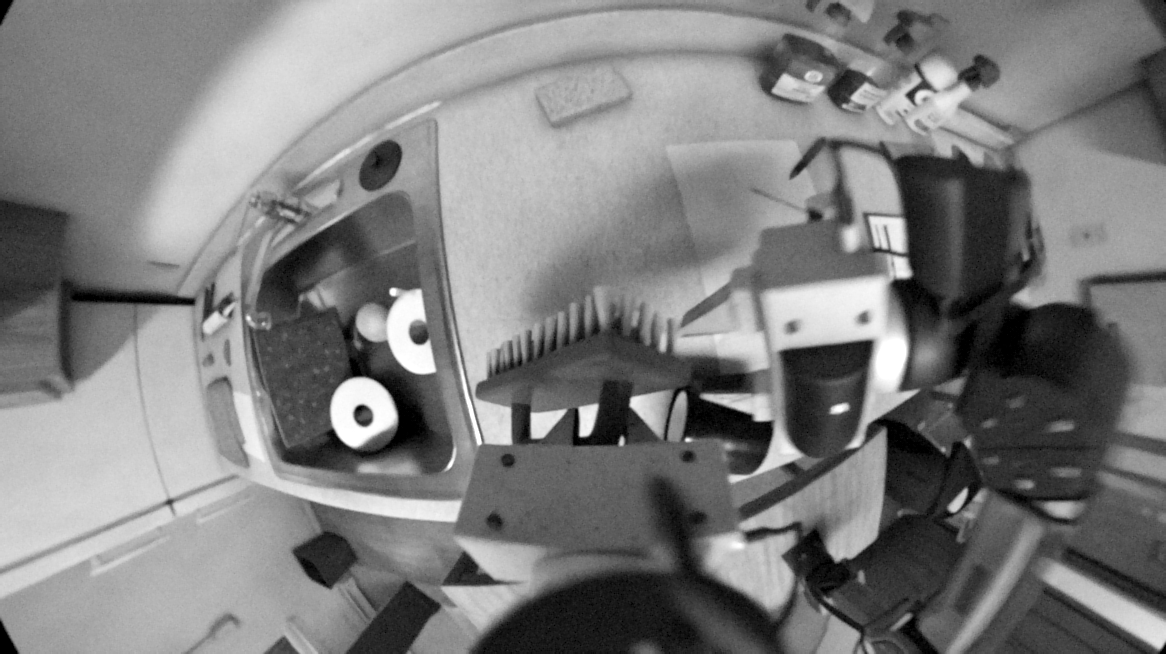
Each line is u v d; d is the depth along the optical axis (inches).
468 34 11.72
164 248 8.96
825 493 16.21
